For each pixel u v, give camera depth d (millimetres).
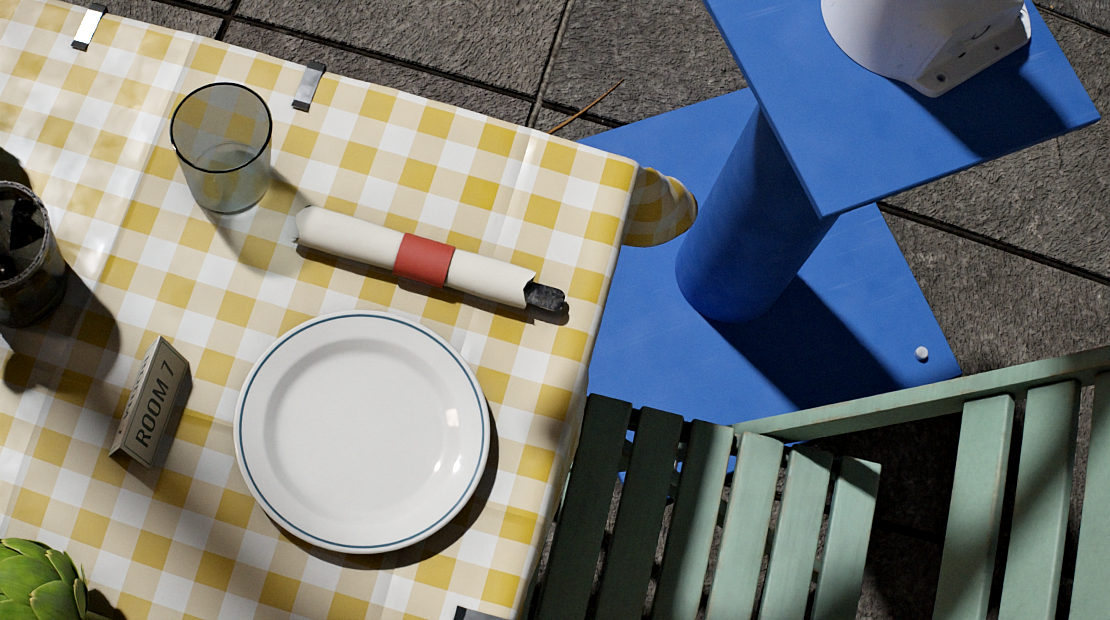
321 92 1147
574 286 1115
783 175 1531
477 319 1095
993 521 1127
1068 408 1107
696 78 2072
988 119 1306
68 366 1035
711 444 1392
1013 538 1099
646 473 1373
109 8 1987
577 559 1332
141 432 996
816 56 1303
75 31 1139
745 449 1395
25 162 1091
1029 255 2049
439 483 1030
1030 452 1123
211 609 985
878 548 1846
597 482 1363
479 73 2025
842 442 1894
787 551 1362
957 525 1157
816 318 1942
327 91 1148
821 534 1843
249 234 1095
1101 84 2185
